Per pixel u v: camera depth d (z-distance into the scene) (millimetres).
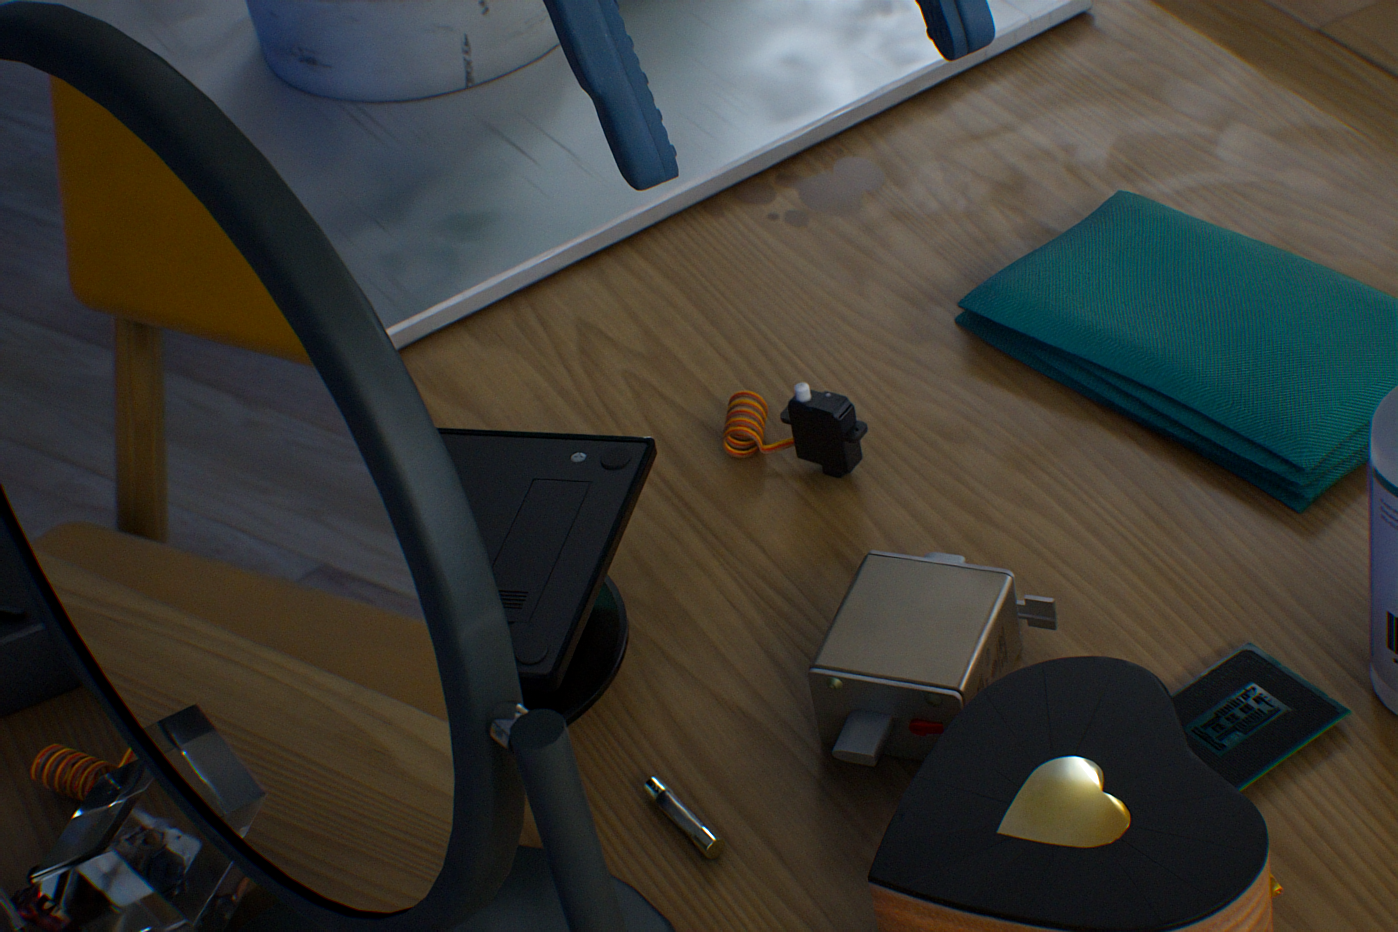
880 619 692
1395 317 777
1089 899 570
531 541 718
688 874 671
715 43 986
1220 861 573
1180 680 696
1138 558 737
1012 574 700
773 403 822
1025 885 576
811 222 899
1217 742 670
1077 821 588
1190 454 769
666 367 846
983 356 823
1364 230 842
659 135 540
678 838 681
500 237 904
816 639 732
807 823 678
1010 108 935
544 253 892
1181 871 572
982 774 604
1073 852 581
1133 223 836
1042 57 959
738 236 900
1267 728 671
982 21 549
